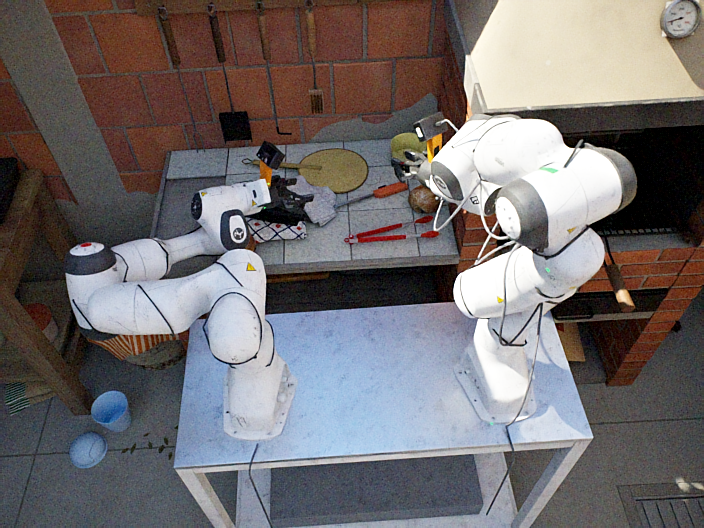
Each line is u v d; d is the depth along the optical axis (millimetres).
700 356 2532
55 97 1927
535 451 2304
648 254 1791
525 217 892
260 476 2132
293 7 1732
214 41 1738
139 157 2134
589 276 962
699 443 2300
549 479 1586
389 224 1847
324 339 1565
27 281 2642
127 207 2316
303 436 1402
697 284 1920
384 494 1977
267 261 1773
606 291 1954
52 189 2235
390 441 1386
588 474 2242
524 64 1325
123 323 1186
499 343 1318
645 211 2020
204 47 1820
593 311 2010
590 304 1977
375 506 1954
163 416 2454
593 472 2246
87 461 2310
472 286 1183
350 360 1523
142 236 2447
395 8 1744
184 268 1784
